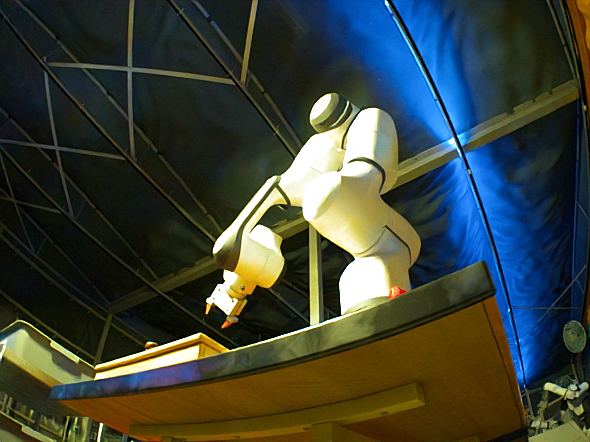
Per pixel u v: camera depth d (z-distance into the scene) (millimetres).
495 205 3037
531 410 5479
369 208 620
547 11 1864
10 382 949
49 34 1976
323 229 625
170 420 429
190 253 3155
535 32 1915
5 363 797
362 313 268
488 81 2145
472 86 2207
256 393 334
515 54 1989
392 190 2699
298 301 3954
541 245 3549
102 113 2465
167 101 2349
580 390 2256
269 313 4010
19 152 2622
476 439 531
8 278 2751
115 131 2558
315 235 2649
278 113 2478
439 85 2276
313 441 330
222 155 2640
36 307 2929
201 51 2198
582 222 3247
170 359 425
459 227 3135
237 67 2315
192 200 2936
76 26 1947
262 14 2007
